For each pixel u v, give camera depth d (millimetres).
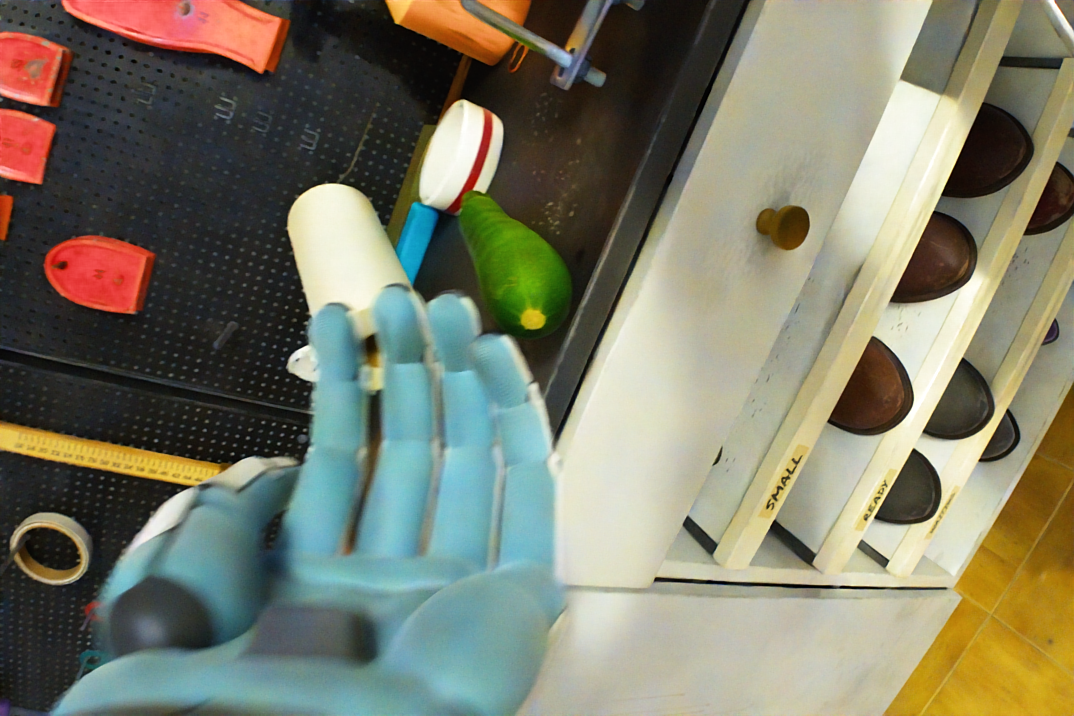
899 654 741
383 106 662
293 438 762
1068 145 600
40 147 530
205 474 708
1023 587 802
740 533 503
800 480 636
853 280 473
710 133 338
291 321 708
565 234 376
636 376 382
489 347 150
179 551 95
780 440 492
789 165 370
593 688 487
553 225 393
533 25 517
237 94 597
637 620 476
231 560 102
